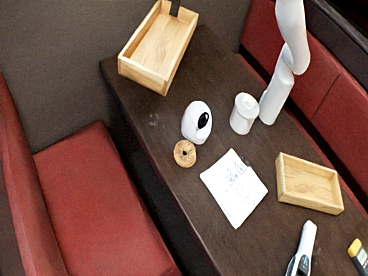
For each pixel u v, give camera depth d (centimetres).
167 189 79.5
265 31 148.4
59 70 92.2
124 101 93.5
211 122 96.1
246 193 80.1
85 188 101.1
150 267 89.4
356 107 110.6
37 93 90.5
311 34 124.1
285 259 70.9
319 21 117.6
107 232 93.2
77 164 106.2
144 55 68.1
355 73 108.7
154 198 155.0
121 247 91.3
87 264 84.9
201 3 124.7
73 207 95.4
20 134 74.0
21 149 67.1
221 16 142.9
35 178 78.0
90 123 122.0
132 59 66.4
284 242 74.1
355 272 71.2
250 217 77.1
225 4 138.1
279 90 89.5
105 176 106.2
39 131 102.3
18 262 38.8
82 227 91.9
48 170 101.5
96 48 99.0
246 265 68.3
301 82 137.4
